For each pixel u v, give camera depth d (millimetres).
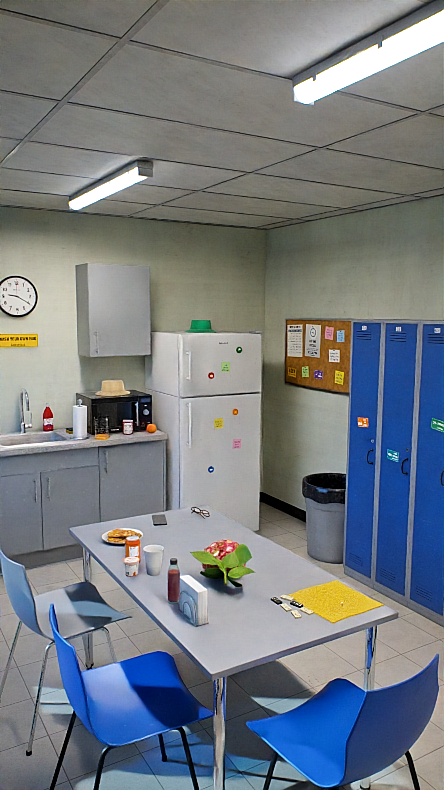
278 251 5588
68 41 1776
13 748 2624
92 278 4630
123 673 2375
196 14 1610
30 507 4337
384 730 1768
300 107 2331
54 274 4801
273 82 2081
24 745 2643
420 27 1565
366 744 1745
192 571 2645
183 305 5395
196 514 3394
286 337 5538
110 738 2004
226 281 5585
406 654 3370
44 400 4879
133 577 2581
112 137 2746
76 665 1924
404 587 3900
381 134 2674
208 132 2661
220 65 1931
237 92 2177
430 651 3401
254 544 2959
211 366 4750
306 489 4608
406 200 4217
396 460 3888
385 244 4462
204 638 2101
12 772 2488
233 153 3008
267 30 1699
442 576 3632
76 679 1937
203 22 1655
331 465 5140
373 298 4600
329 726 2097
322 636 2119
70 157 3105
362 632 3600
